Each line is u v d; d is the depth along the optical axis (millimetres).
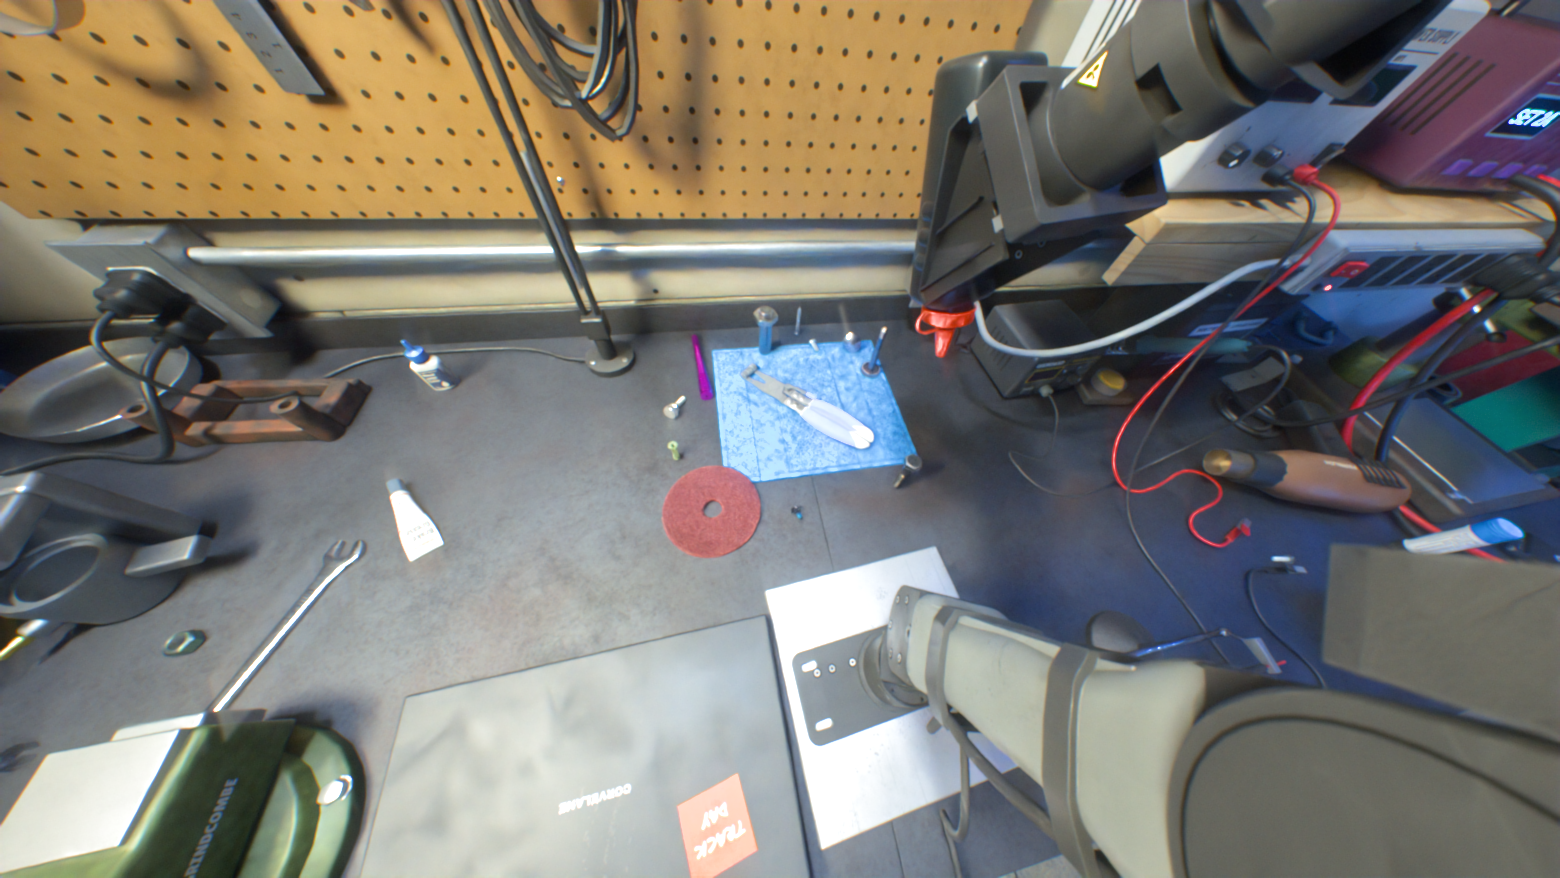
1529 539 547
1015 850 328
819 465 508
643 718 330
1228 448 603
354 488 437
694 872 285
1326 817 53
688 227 506
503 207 428
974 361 653
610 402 534
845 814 320
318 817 286
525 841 285
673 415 522
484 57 332
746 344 621
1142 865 86
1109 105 161
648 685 343
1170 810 72
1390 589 51
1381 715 50
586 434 503
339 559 391
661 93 373
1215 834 65
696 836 295
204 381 490
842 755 341
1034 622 431
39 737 307
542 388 536
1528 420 694
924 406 587
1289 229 348
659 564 425
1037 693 136
